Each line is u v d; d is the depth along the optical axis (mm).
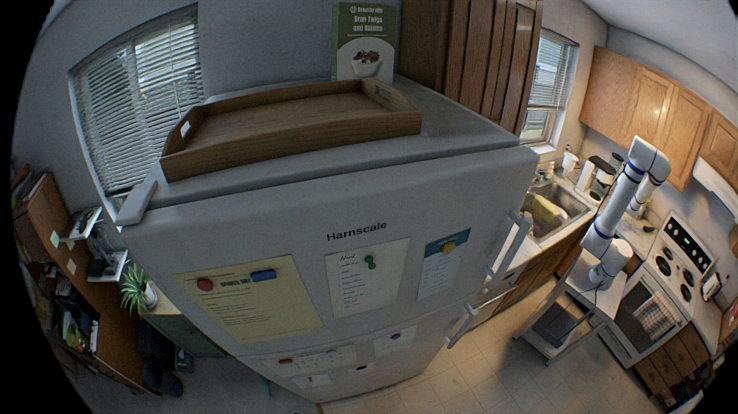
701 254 698
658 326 740
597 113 1606
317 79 865
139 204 225
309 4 739
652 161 683
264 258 318
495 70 821
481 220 475
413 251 438
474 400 1155
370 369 823
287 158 371
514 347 1488
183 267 266
